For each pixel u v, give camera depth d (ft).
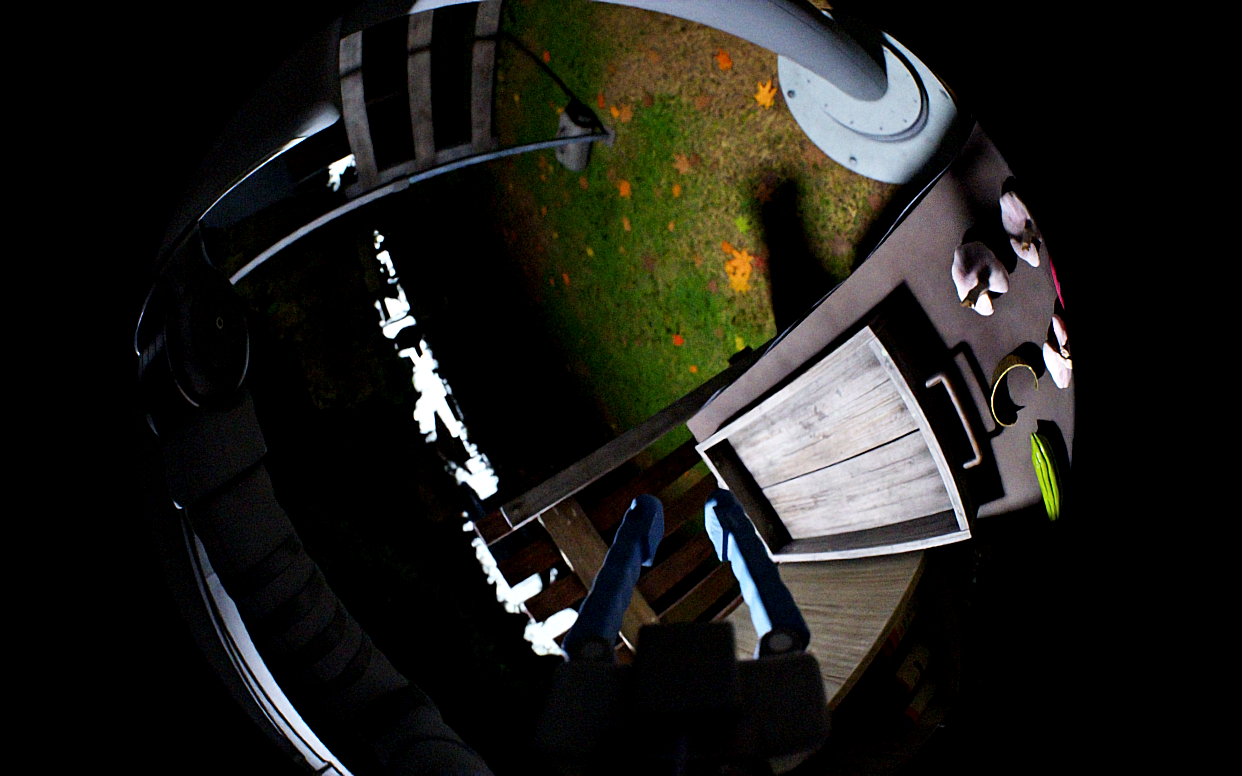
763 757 0.181
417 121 4.955
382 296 22.629
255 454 0.503
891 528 1.008
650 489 2.715
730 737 0.202
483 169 8.276
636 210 4.570
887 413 0.915
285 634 0.427
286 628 0.433
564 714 0.277
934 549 0.825
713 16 0.567
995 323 0.471
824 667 0.720
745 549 0.551
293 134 0.269
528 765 8.408
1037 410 0.369
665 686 0.246
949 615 0.744
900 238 0.650
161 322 0.210
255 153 0.213
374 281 11.441
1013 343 0.425
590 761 0.220
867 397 0.967
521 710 12.655
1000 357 0.486
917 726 0.625
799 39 0.632
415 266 12.147
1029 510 0.404
